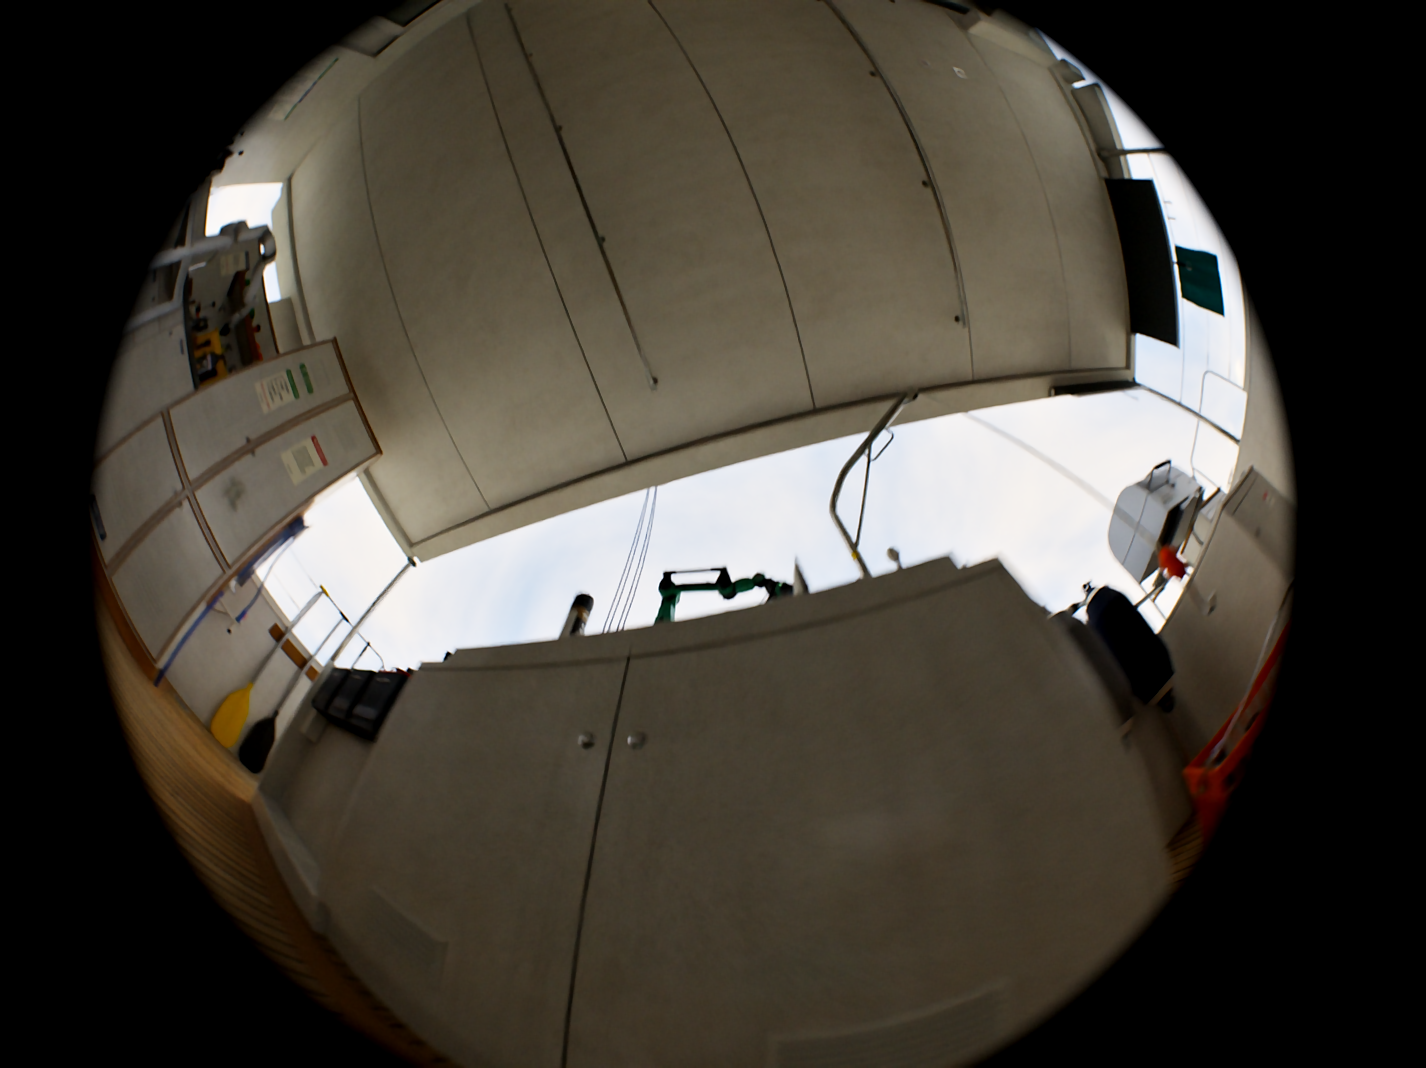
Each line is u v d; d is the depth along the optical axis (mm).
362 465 1424
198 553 369
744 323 1394
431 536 2177
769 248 1189
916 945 105
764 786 310
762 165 951
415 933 137
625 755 390
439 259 1149
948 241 972
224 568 511
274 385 774
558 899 226
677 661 504
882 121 681
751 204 1073
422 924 157
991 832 162
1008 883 107
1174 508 332
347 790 459
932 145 692
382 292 1189
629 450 1760
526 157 887
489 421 1677
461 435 1720
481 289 1278
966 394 1403
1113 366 1041
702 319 1394
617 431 1705
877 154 817
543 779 377
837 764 303
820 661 424
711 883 230
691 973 142
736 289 1309
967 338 1276
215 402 414
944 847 178
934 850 180
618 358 1504
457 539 2080
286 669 940
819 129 789
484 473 1853
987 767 219
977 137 546
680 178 1012
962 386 1391
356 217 836
